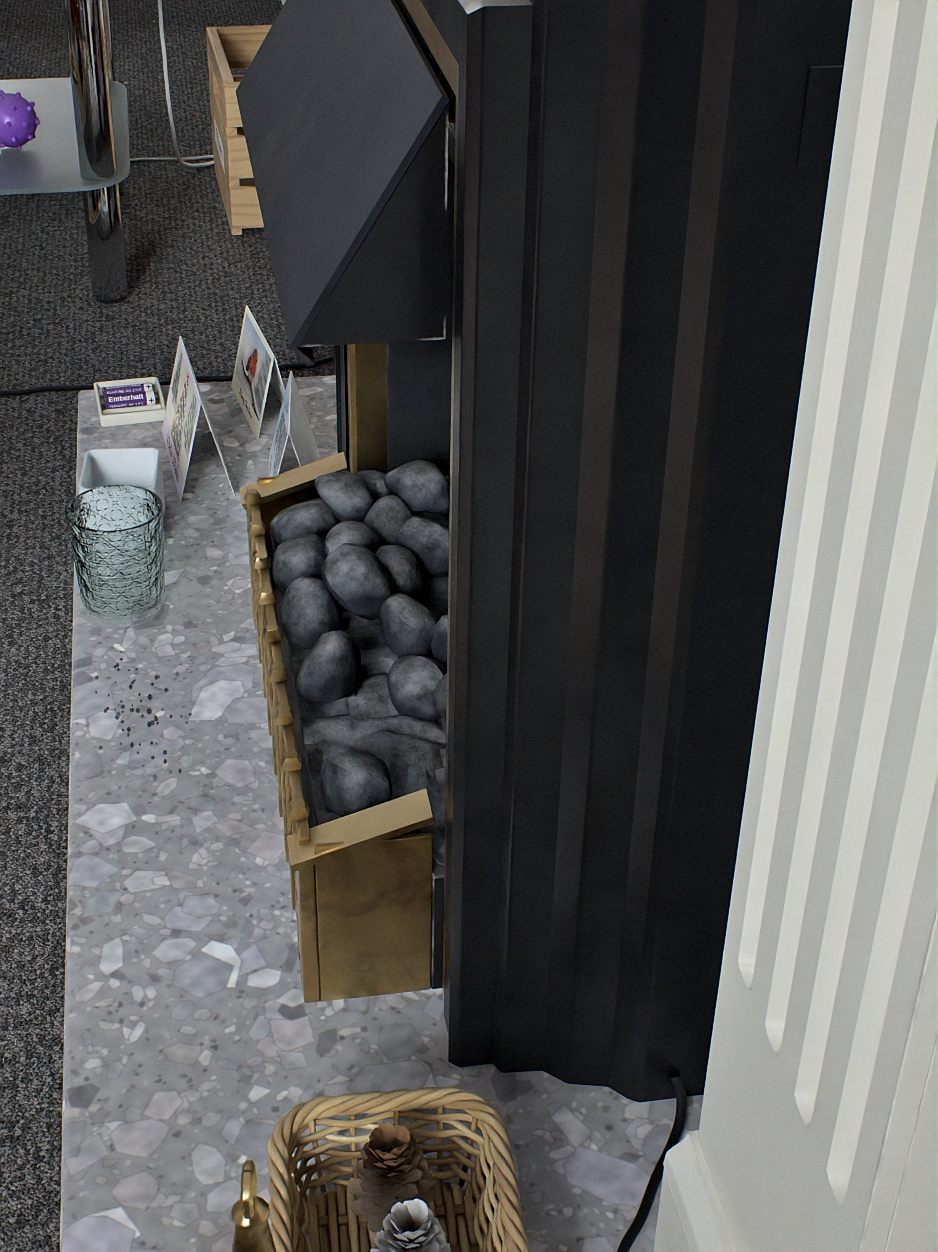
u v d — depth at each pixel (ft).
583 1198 3.117
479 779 2.976
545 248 2.433
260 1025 3.448
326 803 3.459
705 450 2.532
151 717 4.285
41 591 5.054
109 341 6.493
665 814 2.912
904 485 1.638
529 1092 3.319
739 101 2.252
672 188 2.354
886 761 1.734
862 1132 1.882
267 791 4.056
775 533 2.631
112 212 6.588
